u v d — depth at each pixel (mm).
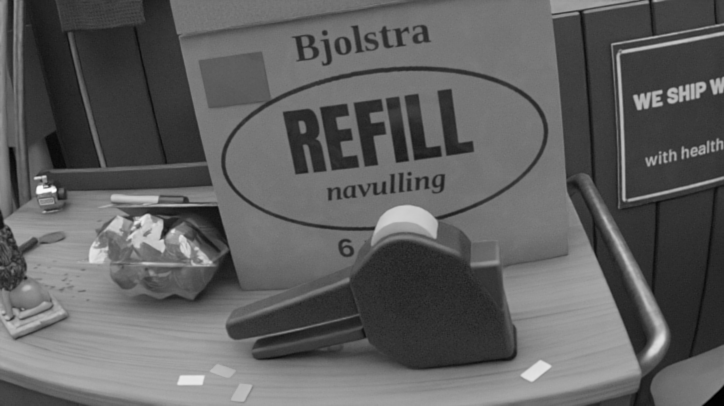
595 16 909
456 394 374
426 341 403
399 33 512
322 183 539
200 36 531
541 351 400
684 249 941
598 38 913
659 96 907
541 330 426
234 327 444
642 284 471
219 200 552
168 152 1046
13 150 1021
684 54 892
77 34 1038
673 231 940
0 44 867
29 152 1006
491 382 379
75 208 826
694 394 601
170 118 1035
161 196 800
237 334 444
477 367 400
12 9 1012
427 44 511
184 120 1031
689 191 921
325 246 548
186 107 1027
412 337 405
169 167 865
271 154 540
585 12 912
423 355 406
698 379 633
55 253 680
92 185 891
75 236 729
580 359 377
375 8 511
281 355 444
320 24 518
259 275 560
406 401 376
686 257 943
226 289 572
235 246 558
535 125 511
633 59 905
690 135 908
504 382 375
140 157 1056
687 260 943
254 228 553
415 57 513
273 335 464
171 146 1043
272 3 515
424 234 398
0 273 497
